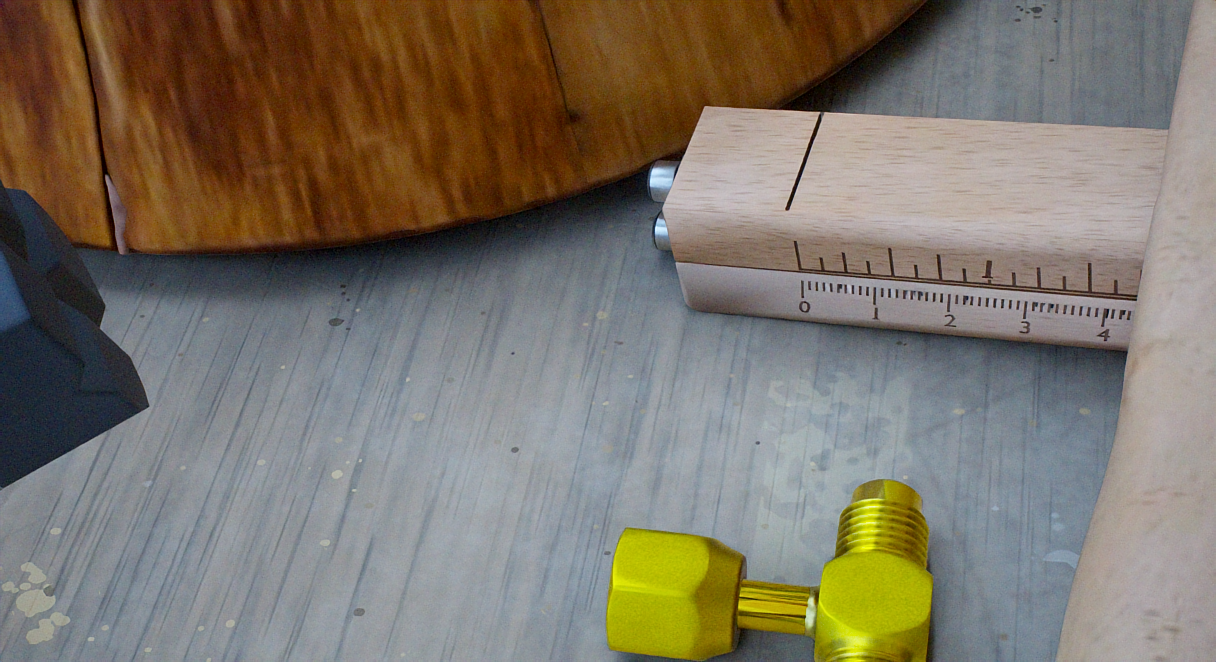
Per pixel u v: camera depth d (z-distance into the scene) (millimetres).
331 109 276
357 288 294
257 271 299
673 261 289
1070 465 255
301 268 299
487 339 283
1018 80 307
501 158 283
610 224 297
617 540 256
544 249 295
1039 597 242
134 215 288
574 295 287
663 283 287
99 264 305
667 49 283
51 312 109
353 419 276
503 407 274
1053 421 260
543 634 247
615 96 283
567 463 266
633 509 259
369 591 255
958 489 254
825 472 259
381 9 268
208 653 252
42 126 283
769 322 279
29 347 106
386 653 248
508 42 274
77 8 271
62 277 120
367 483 268
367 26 269
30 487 275
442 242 299
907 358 271
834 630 228
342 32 269
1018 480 254
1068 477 254
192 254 291
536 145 283
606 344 280
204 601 258
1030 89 305
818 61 297
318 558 260
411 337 286
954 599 243
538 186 287
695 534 255
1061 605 241
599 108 283
